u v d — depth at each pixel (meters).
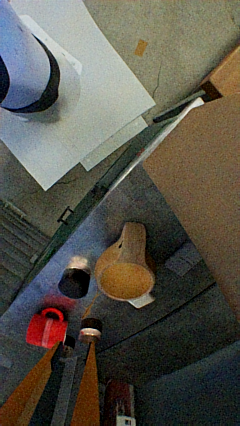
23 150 0.396
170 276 0.379
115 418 0.600
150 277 0.309
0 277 0.810
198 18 0.733
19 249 1.023
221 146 0.107
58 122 0.373
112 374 0.614
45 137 0.386
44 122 0.368
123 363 0.566
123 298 0.303
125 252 0.261
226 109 0.134
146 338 0.487
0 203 1.135
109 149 1.016
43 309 0.434
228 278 0.051
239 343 0.576
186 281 0.386
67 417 0.396
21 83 0.174
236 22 0.740
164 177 0.158
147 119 0.958
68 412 0.403
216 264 0.059
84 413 0.087
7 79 0.151
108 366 0.579
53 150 0.398
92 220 0.324
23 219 1.201
